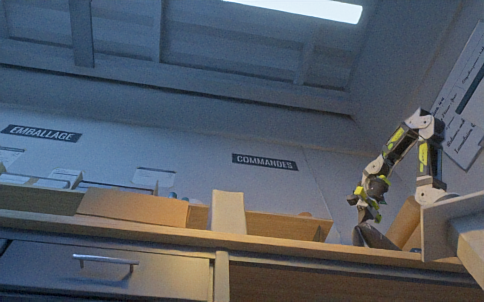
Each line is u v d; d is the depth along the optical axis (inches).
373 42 146.05
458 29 96.44
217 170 99.18
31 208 65.68
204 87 144.87
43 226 34.63
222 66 161.95
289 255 37.81
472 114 67.84
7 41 146.10
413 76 114.59
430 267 39.55
